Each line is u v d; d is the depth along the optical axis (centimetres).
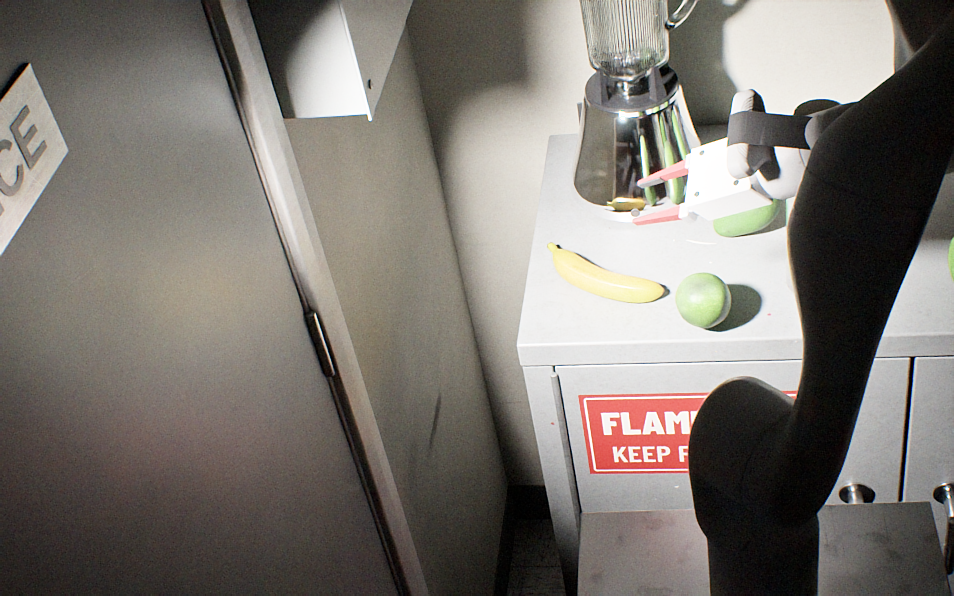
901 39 96.1
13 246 79.6
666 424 159.4
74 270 86.8
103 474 89.8
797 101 178.8
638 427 160.4
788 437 92.0
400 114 173.4
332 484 139.6
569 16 174.4
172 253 102.1
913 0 91.9
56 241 84.7
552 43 177.5
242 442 114.9
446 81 183.9
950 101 83.2
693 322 146.5
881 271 87.6
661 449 162.5
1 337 78.0
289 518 126.1
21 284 80.3
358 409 145.3
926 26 93.8
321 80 123.9
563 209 172.6
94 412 88.8
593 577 126.4
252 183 119.6
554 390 156.9
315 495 134.0
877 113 84.8
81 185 88.2
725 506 102.4
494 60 180.5
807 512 95.3
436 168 193.3
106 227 91.5
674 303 154.5
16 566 78.7
